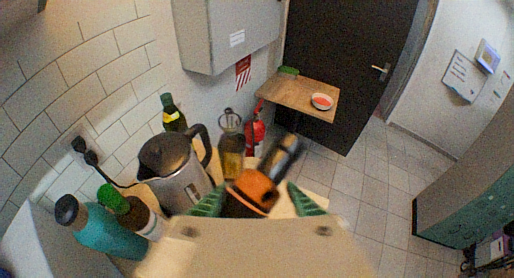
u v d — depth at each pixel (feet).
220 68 1.663
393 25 2.452
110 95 1.154
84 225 0.633
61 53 0.645
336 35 3.476
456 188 2.331
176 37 1.519
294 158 0.543
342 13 3.027
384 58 3.060
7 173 0.425
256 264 0.177
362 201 4.492
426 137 5.910
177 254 0.187
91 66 0.902
